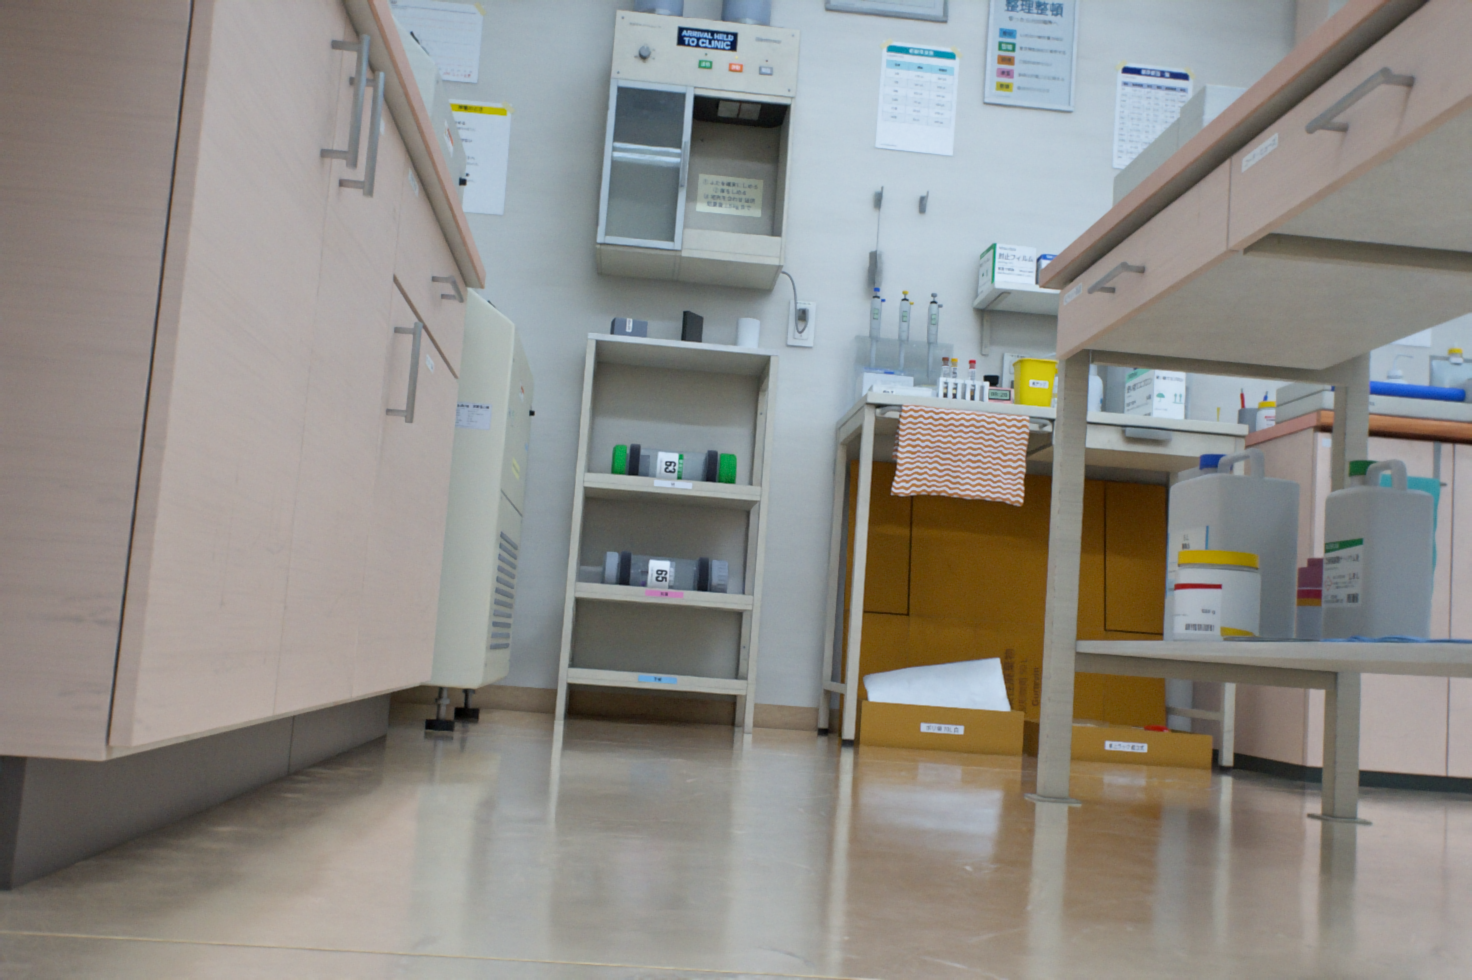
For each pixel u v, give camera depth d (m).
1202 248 1.660
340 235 1.483
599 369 3.608
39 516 0.973
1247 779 2.975
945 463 3.120
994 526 3.578
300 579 1.427
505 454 2.713
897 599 3.510
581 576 3.555
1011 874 1.360
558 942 0.913
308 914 0.943
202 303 1.041
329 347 1.474
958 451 3.119
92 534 0.975
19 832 0.958
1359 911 1.295
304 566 1.440
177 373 0.997
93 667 0.967
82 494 0.977
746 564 3.568
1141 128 3.788
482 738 2.547
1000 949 0.996
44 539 0.972
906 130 3.733
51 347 0.985
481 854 1.244
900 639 3.489
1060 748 2.159
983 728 3.161
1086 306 2.078
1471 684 3.075
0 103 0.997
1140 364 2.207
